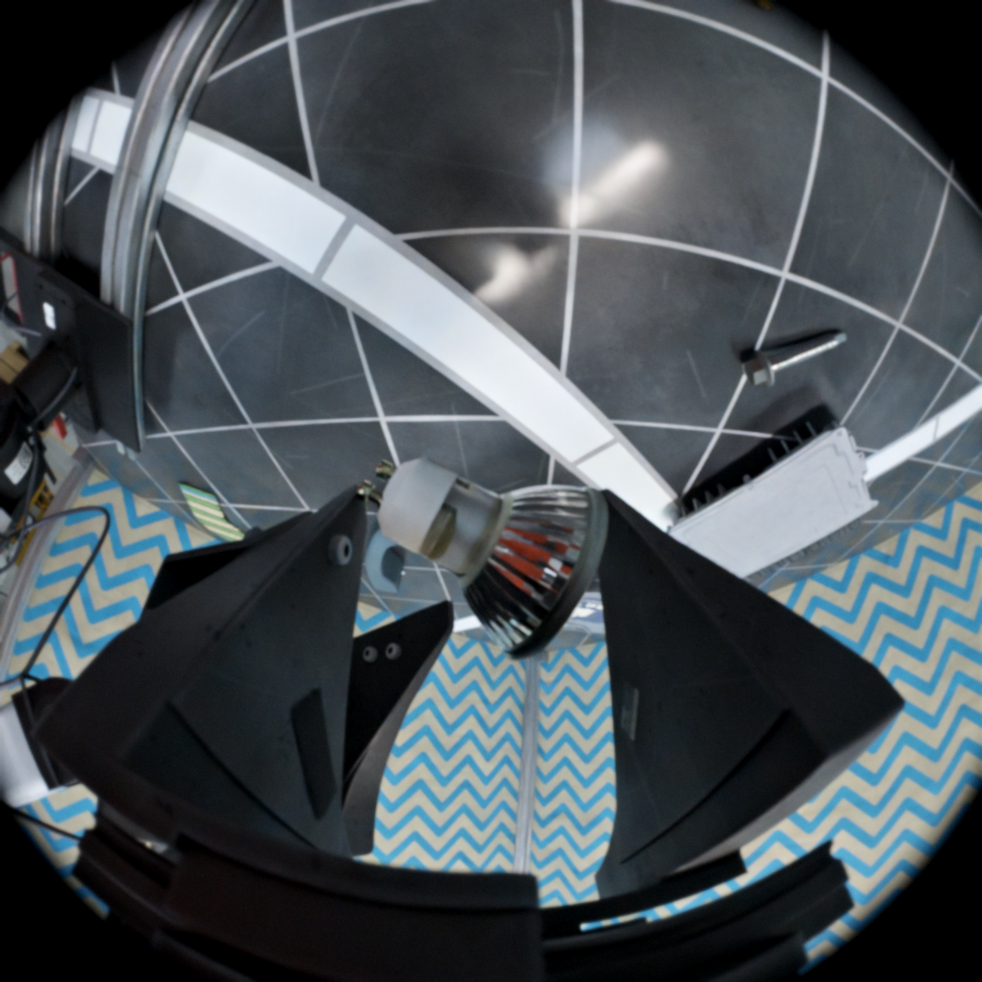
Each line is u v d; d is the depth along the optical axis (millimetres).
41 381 130
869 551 400
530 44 75
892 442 223
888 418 203
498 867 538
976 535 211
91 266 134
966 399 143
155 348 213
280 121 100
